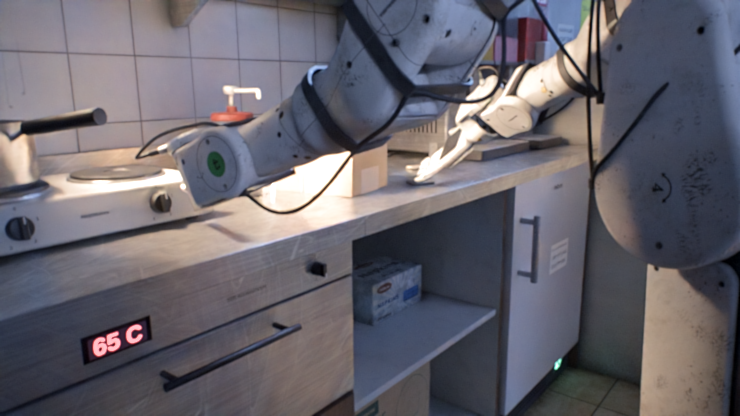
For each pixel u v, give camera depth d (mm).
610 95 563
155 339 751
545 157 1799
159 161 1385
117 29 1269
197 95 1452
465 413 1779
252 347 832
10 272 720
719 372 552
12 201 787
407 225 1822
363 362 1356
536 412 1989
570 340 2175
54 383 654
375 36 480
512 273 1654
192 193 678
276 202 1138
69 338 661
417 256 1819
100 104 1261
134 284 685
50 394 659
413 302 1700
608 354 2222
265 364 916
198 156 654
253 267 830
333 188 1199
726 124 469
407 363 1349
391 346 1438
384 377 1286
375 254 1929
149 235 894
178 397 792
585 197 2096
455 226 1710
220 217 1012
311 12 1726
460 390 1806
